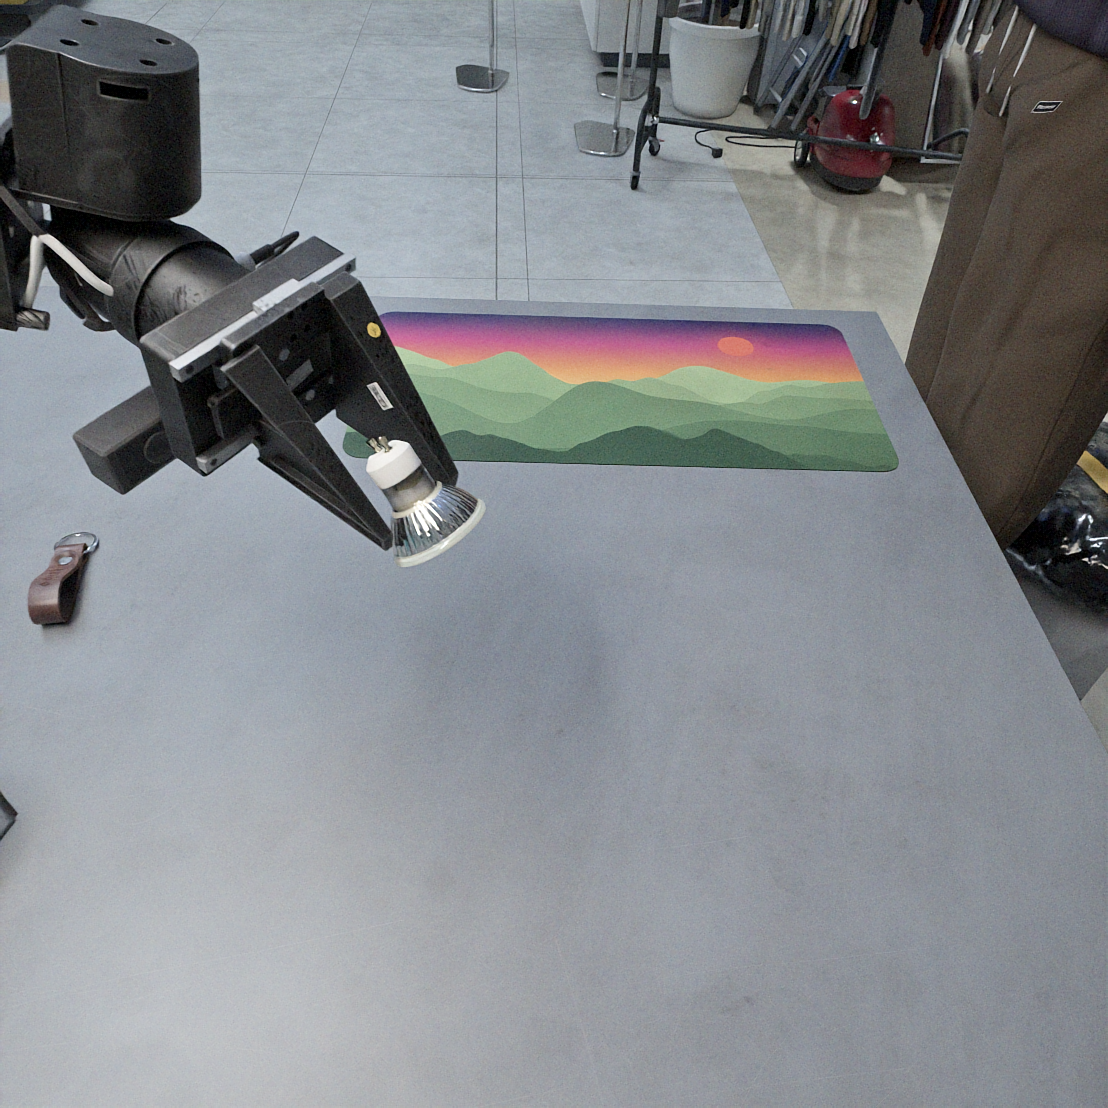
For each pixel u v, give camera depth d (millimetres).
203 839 515
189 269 378
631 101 3894
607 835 525
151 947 470
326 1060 435
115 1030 441
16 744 555
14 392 820
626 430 809
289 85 3891
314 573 669
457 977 465
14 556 671
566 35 4587
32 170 355
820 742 577
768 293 2695
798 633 643
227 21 4558
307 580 664
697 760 564
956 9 2564
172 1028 443
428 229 2927
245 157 3303
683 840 524
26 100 337
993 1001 465
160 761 550
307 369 397
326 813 529
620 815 535
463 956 472
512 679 604
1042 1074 441
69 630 622
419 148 3424
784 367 893
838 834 531
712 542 708
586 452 784
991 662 630
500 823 528
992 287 944
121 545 683
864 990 467
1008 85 897
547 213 3046
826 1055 444
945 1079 438
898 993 467
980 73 992
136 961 465
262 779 544
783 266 2825
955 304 1000
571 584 670
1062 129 823
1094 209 831
